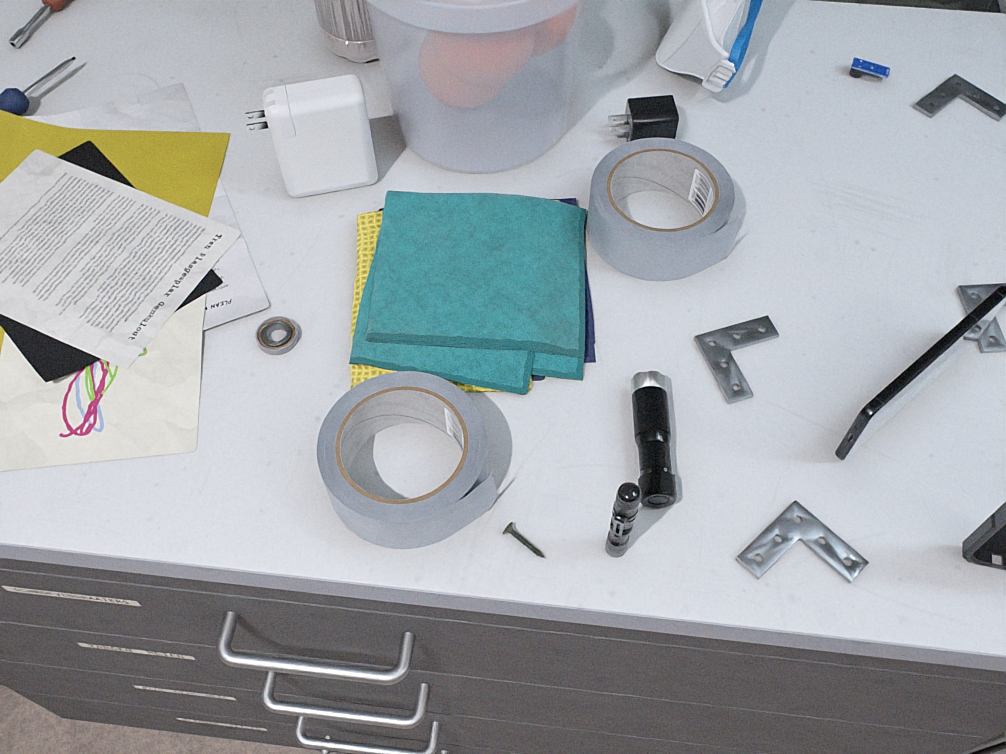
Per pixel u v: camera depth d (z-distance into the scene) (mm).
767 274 741
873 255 751
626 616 602
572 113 837
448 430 659
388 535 604
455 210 747
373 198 786
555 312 702
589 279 740
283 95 710
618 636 675
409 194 756
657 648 688
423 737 1066
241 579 630
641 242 704
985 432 666
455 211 747
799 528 624
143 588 711
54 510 639
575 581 611
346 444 632
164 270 742
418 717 842
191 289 733
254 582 632
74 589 734
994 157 806
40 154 809
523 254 726
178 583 690
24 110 828
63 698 1121
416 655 780
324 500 642
